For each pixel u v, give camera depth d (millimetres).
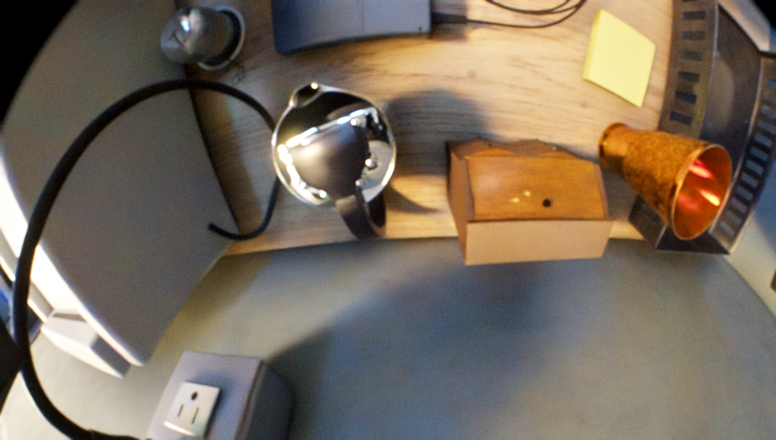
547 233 147
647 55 105
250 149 196
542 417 130
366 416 140
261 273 255
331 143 128
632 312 182
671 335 156
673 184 106
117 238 96
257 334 190
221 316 207
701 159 104
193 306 220
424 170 225
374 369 165
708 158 95
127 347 104
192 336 188
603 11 89
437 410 141
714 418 90
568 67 143
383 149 139
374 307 208
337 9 100
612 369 145
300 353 176
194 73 126
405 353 173
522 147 175
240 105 163
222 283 247
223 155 195
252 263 272
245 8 96
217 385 102
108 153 74
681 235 129
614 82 136
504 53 144
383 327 192
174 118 127
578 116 174
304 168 137
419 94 174
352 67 154
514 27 114
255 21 108
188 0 67
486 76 160
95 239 77
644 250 255
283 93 163
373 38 125
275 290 231
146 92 51
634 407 120
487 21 115
